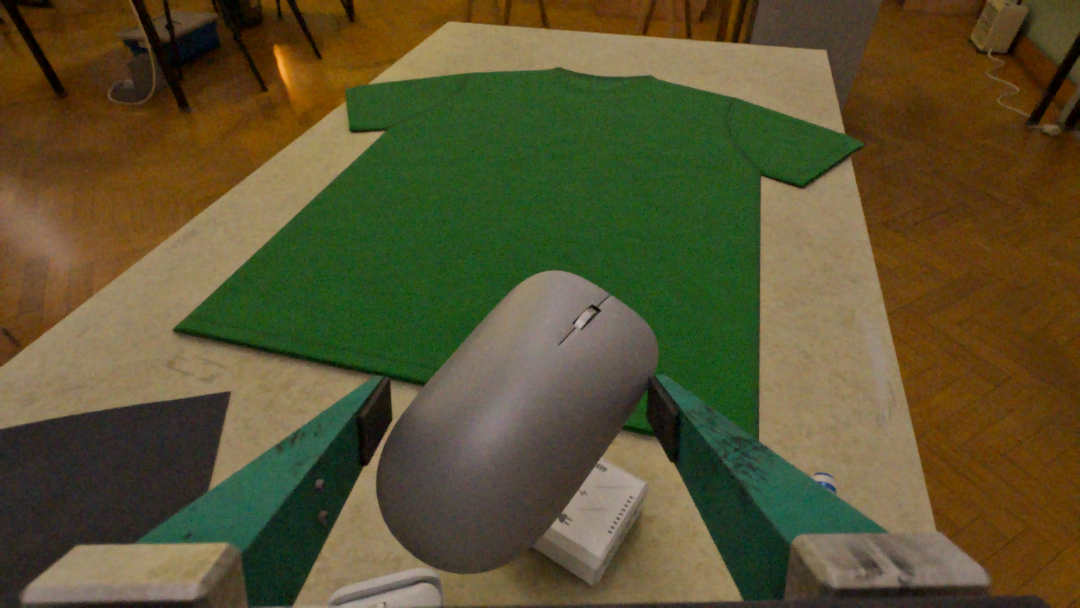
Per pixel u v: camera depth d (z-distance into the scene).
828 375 0.459
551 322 0.185
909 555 0.086
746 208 0.631
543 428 0.166
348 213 0.633
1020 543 1.094
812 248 0.584
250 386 0.458
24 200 2.050
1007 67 2.875
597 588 0.340
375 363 0.467
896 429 0.421
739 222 0.611
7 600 0.338
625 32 3.343
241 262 0.577
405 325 0.501
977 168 2.139
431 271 0.556
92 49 3.231
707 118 0.800
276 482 0.115
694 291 0.530
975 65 2.899
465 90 0.883
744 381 0.450
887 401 0.440
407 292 0.533
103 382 0.463
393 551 0.358
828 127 0.785
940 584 0.082
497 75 0.926
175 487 0.391
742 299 0.520
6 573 0.349
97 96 2.736
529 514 0.164
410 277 0.549
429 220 0.621
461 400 0.169
